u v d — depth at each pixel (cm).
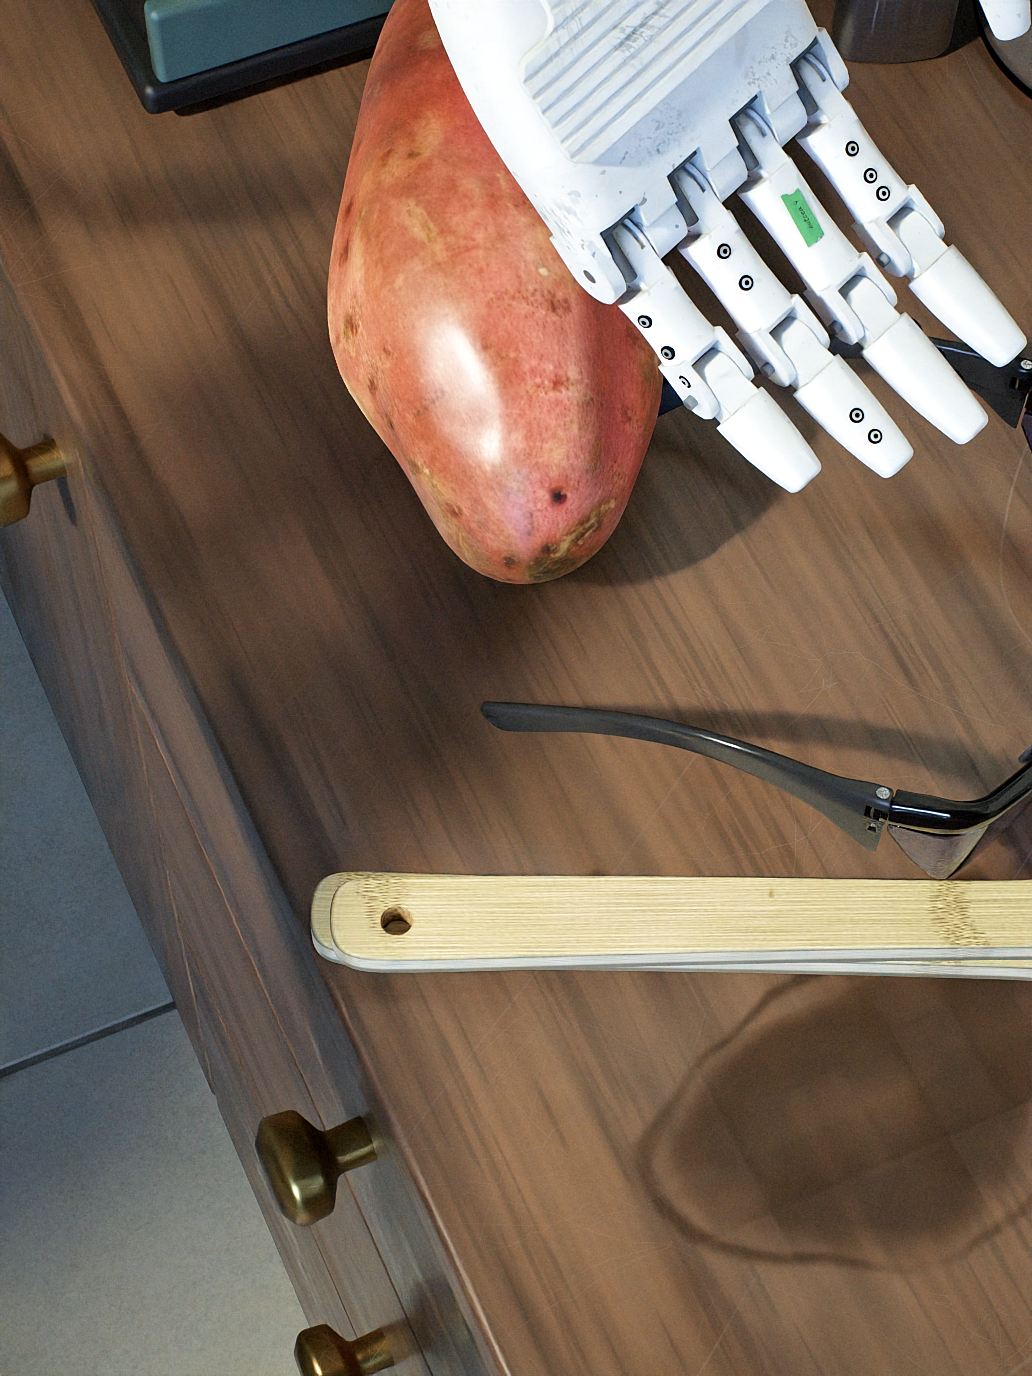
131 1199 150.7
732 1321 65.8
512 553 71.4
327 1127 90.6
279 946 84.9
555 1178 67.5
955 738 73.8
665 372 64.3
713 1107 68.4
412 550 76.6
